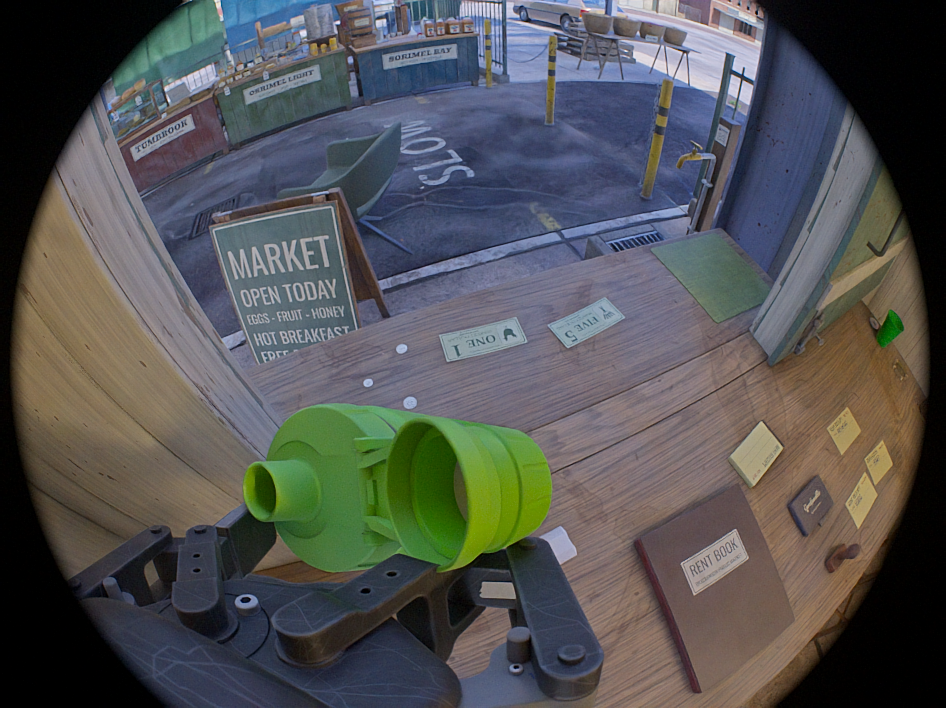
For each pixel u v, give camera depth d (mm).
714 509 557
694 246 969
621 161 3079
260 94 3428
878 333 758
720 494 570
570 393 728
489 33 3676
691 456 640
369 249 2429
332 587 89
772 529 538
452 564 86
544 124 3542
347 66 4893
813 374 718
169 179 3717
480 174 2917
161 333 202
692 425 675
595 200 2686
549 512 605
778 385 710
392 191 2826
